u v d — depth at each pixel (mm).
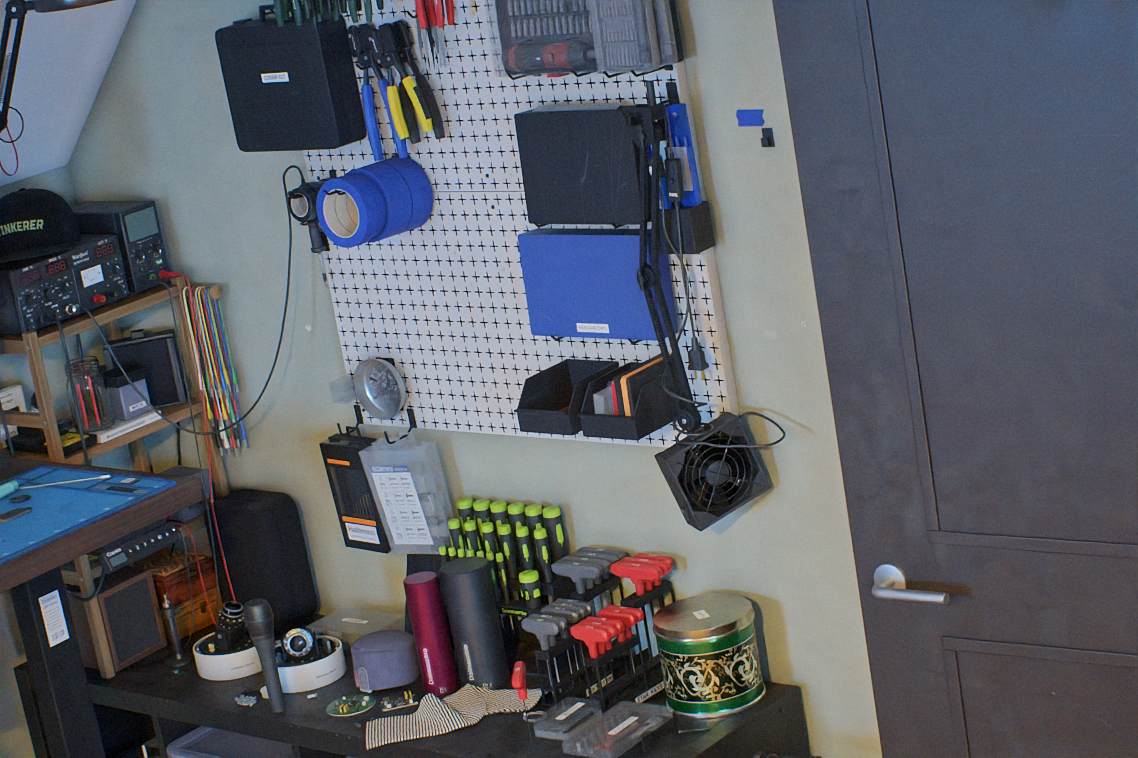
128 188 4537
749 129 3613
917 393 3434
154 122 4436
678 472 3698
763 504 3811
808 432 3714
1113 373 3250
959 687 3543
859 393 3496
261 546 4404
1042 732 3487
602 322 3801
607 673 3969
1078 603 3388
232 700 4180
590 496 4036
